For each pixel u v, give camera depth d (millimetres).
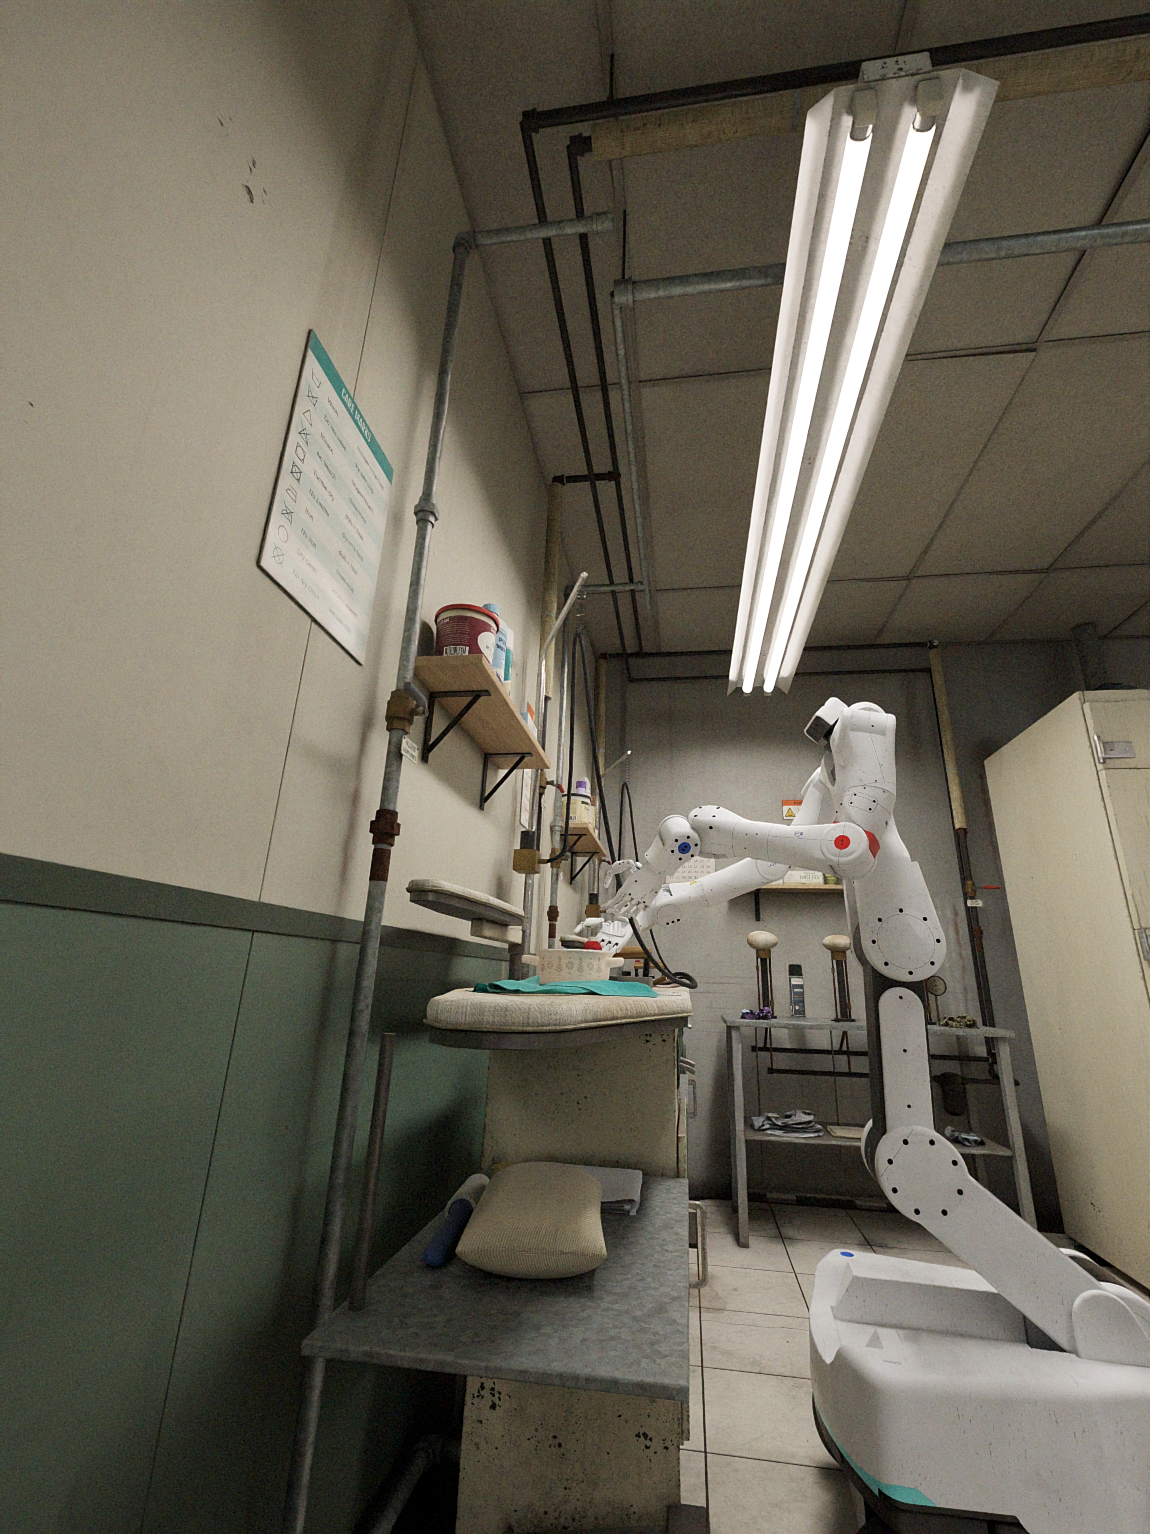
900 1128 1261
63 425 566
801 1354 1767
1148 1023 2109
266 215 852
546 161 1575
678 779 3686
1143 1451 962
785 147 1531
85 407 587
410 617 1157
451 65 1414
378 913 998
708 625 3588
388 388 1204
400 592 1240
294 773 892
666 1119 1197
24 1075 523
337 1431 971
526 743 1656
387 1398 1131
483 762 1736
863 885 1393
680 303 1895
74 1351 561
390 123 1232
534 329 1983
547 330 1985
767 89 1289
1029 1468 950
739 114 1377
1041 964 2740
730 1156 2939
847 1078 3101
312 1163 919
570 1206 776
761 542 2263
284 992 862
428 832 1355
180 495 697
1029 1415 976
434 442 1281
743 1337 1843
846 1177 2976
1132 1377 1021
